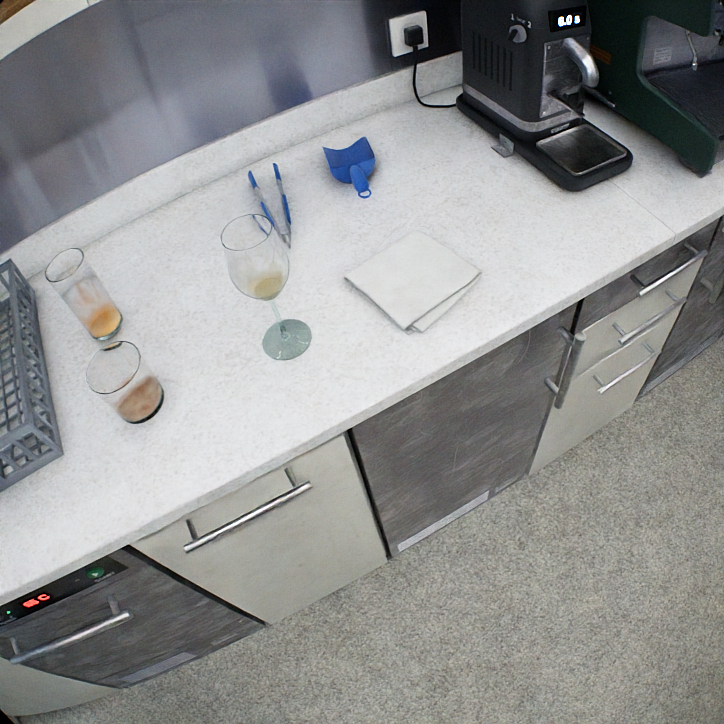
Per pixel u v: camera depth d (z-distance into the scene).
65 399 0.785
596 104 1.076
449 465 1.090
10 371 0.834
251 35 0.871
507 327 0.768
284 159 1.058
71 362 0.826
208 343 0.813
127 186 0.954
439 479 1.120
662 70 0.960
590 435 1.631
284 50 0.924
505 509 1.537
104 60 0.765
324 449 0.788
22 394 0.680
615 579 1.374
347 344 0.782
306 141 1.086
